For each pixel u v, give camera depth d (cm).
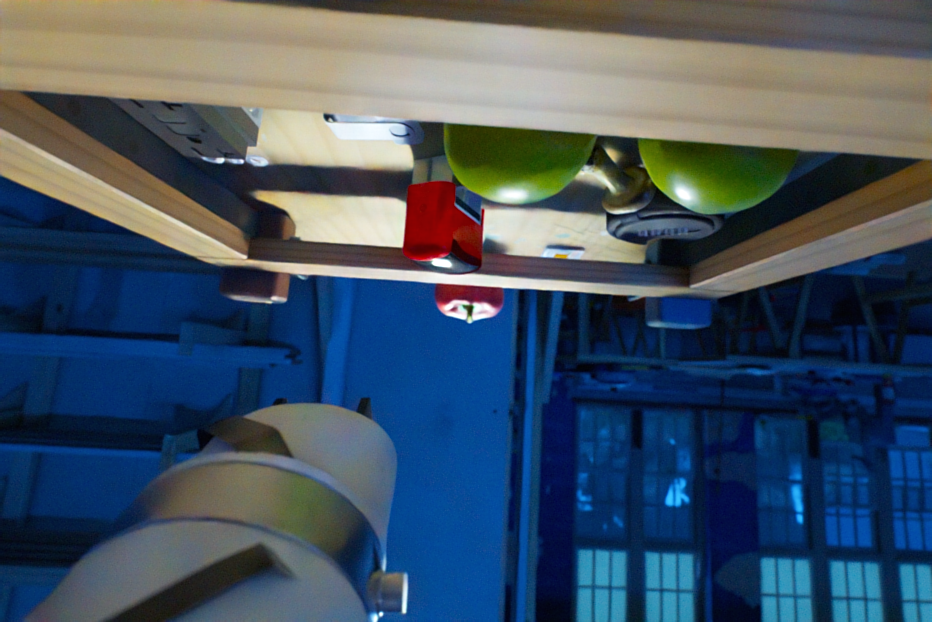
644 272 37.4
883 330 432.6
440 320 152.8
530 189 17.9
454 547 136.0
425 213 27.8
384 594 12.3
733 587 539.5
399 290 164.1
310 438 15.3
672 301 41.9
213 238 30.9
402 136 24.7
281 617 9.0
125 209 24.9
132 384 178.9
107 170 21.6
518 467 171.1
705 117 13.1
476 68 11.5
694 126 13.5
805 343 591.1
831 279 361.4
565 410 564.8
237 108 21.9
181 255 153.0
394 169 31.3
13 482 167.9
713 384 577.6
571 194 33.8
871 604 559.9
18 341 162.1
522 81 11.9
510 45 10.6
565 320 564.4
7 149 18.0
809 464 581.0
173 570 9.0
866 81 11.1
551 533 540.9
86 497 171.6
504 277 37.0
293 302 186.7
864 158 23.3
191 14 10.3
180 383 179.7
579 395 568.5
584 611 545.3
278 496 11.3
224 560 9.2
